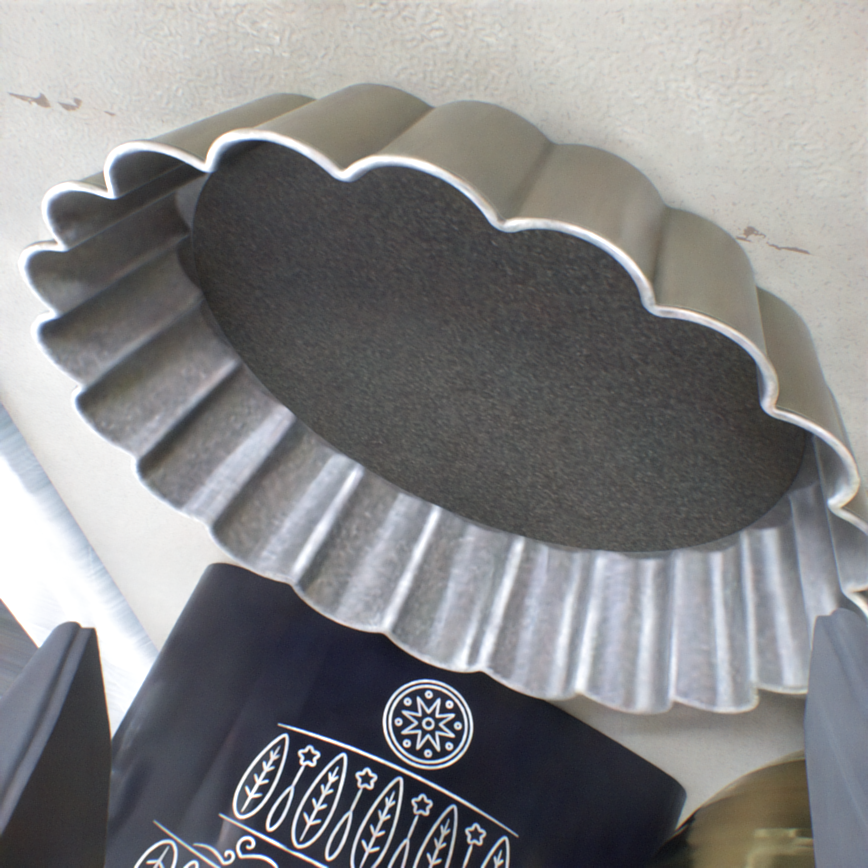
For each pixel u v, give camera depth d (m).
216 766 0.234
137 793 0.232
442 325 0.168
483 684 0.245
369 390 0.186
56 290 0.165
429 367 0.176
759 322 0.130
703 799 0.256
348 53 0.140
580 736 0.247
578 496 0.187
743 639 0.179
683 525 0.182
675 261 0.130
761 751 0.231
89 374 0.179
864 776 0.099
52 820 0.099
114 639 0.301
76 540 0.271
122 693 0.337
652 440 0.170
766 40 0.119
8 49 0.161
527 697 0.246
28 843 0.095
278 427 0.199
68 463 0.247
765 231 0.137
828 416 0.132
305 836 0.229
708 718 0.229
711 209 0.138
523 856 0.236
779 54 0.120
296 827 0.229
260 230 0.167
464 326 0.166
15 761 0.096
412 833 0.232
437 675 0.244
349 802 0.232
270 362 0.190
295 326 0.181
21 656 0.575
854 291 0.139
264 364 0.191
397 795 0.234
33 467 0.252
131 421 0.189
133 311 0.180
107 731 0.115
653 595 0.193
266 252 0.170
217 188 0.164
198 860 0.226
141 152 0.139
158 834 0.228
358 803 0.232
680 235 0.134
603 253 0.147
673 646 0.185
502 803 0.238
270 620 0.247
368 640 0.246
